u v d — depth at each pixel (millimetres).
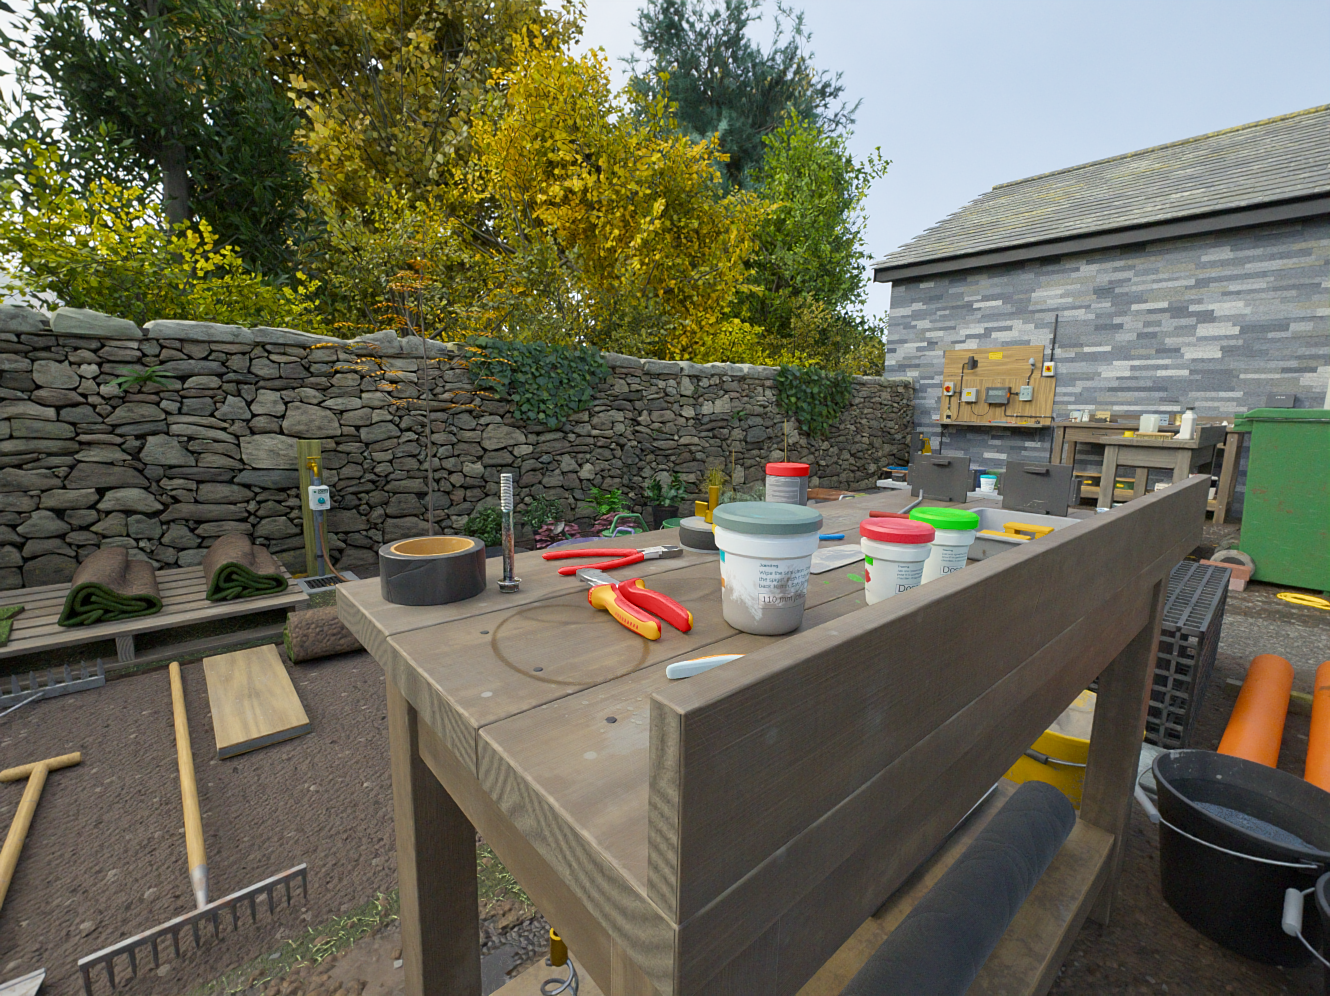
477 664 452
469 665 450
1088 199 7456
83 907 1181
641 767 327
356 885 1248
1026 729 641
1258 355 5592
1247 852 1051
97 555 2537
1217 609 1950
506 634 511
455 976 694
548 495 4442
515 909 1173
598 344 7028
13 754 1680
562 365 4377
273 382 3259
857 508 1176
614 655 472
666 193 8537
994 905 864
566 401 4425
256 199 7754
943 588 362
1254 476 3407
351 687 2103
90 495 2791
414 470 3794
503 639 500
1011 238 7064
